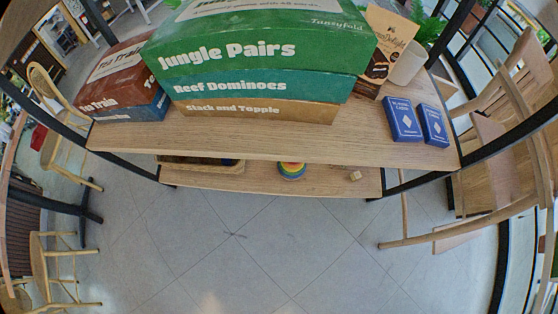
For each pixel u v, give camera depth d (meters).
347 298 0.630
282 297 0.639
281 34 0.142
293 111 0.261
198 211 0.763
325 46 0.153
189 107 0.265
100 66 0.226
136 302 0.561
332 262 0.694
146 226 0.723
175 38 0.137
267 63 0.178
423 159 0.269
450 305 0.533
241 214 0.765
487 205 0.454
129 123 0.294
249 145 0.275
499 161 0.260
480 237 0.666
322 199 0.790
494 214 0.207
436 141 0.262
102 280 0.567
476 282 0.550
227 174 0.660
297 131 0.283
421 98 0.320
